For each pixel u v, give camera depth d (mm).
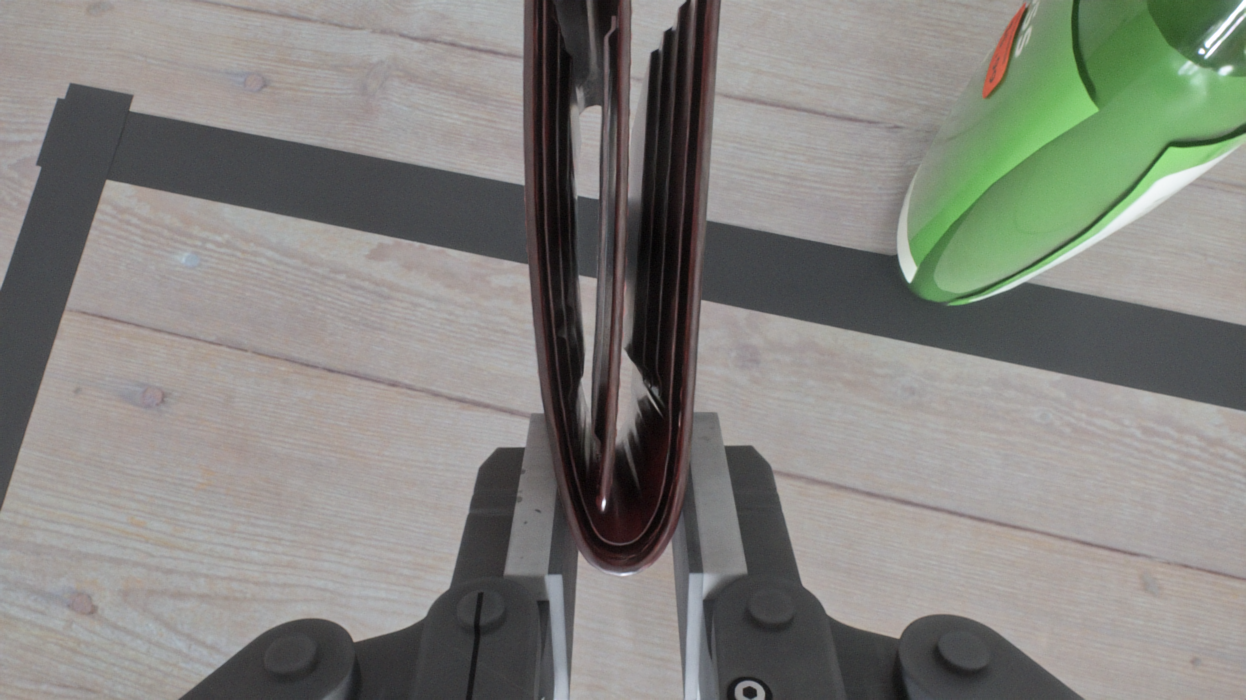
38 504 314
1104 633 275
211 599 303
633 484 139
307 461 307
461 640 86
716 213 307
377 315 313
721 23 318
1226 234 290
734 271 303
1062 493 282
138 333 321
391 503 302
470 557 104
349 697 84
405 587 298
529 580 96
